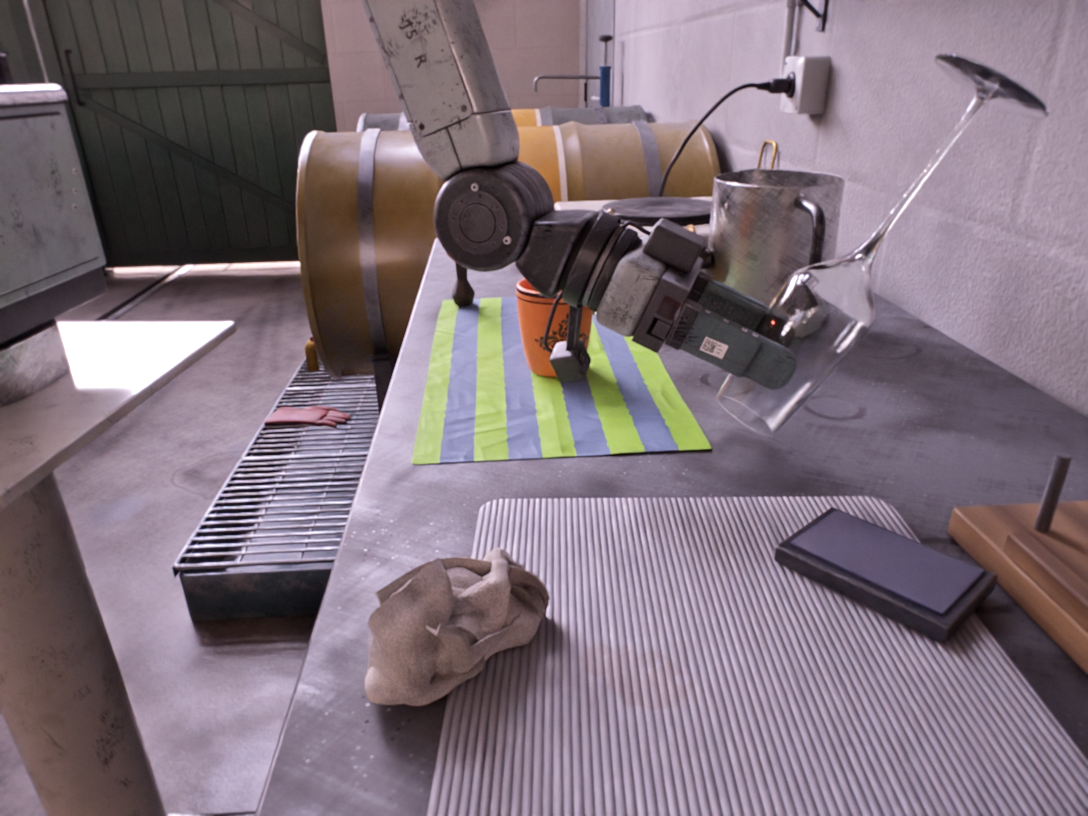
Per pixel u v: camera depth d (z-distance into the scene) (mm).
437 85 499
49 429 586
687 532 487
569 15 4189
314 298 1580
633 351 801
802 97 1139
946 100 840
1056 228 683
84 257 708
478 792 317
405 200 1559
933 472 557
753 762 327
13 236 621
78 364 718
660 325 503
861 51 1027
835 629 401
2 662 740
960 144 818
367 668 389
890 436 611
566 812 307
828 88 1132
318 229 1548
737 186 790
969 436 608
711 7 1705
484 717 353
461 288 956
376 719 358
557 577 448
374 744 345
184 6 4334
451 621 373
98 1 4301
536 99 4361
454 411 676
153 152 4650
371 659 362
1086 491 528
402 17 488
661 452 596
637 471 570
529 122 2312
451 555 477
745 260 810
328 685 379
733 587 435
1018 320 739
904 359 765
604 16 3274
